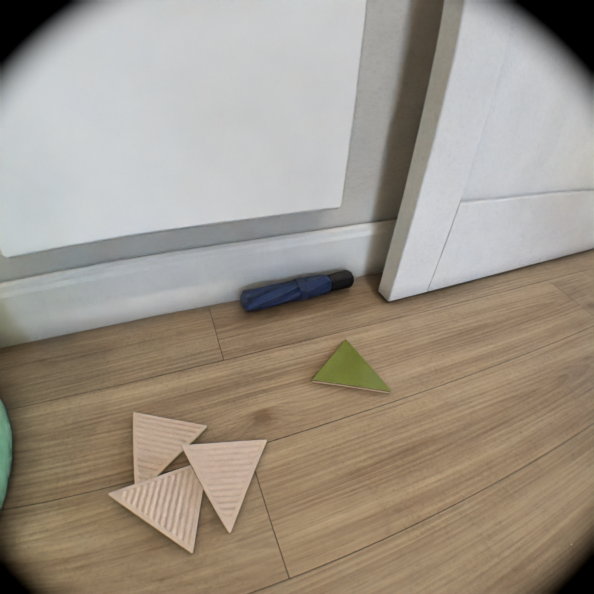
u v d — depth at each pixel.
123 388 0.559
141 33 0.341
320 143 0.508
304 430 0.517
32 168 0.390
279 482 0.456
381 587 0.362
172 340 0.647
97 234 0.479
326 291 0.757
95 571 0.355
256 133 0.466
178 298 0.688
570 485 0.449
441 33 0.436
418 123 0.629
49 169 0.399
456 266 0.760
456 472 0.471
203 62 0.385
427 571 0.374
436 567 0.377
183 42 0.363
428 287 0.773
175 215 0.504
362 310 0.735
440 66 0.459
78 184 0.425
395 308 0.745
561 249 0.916
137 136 0.415
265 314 0.713
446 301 0.771
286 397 0.560
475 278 0.825
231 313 0.711
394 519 0.422
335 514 0.426
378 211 0.740
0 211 0.405
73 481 0.436
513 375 0.611
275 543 0.397
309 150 0.510
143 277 0.628
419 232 0.640
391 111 0.596
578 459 0.480
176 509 0.412
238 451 0.476
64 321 0.626
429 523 0.418
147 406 0.536
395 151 0.655
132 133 0.410
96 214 0.460
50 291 0.576
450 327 0.705
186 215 0.510
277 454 0.486
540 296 0.804
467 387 0.588
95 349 0.620
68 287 0.585
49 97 0.348
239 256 0.673
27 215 0.424
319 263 0.759
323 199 0.576
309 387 0.577
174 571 0.366
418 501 0.440
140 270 0.618
